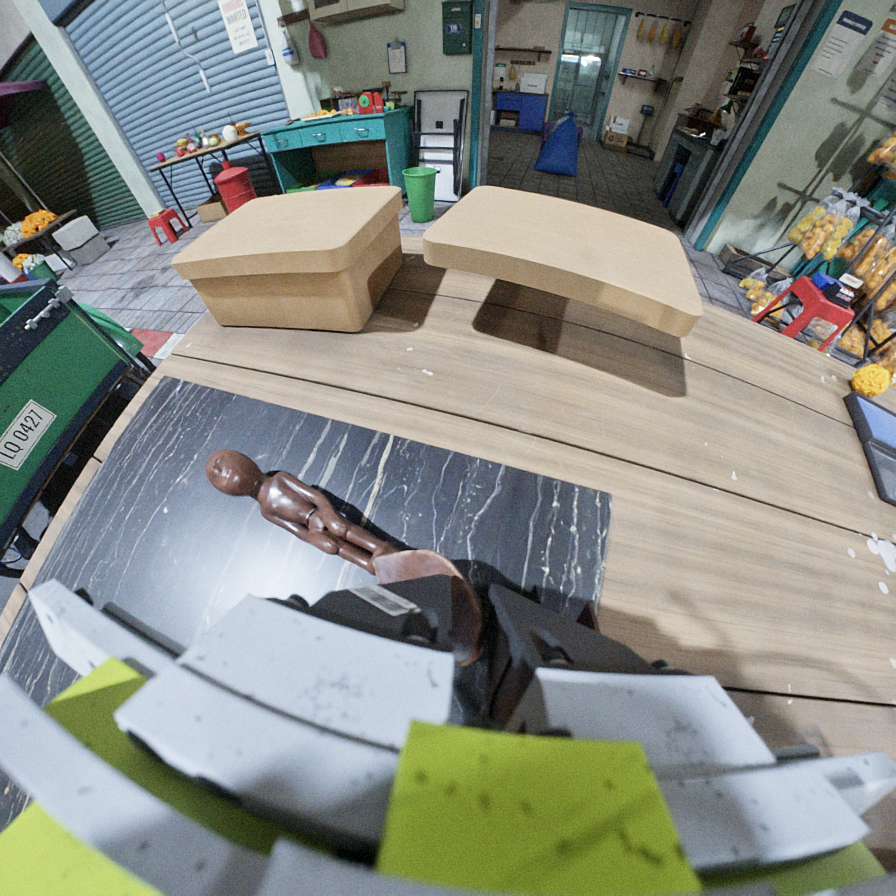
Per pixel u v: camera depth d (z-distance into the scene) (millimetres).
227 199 1956
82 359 654
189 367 267
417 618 70
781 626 134
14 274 886
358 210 220
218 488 156
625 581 162
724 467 193
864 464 183
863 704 99
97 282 2282
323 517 158
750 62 1330
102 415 1279
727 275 1766
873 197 920
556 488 192
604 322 271
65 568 167
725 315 286
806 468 186
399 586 88
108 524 186
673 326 159
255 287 235
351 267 217
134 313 1778
